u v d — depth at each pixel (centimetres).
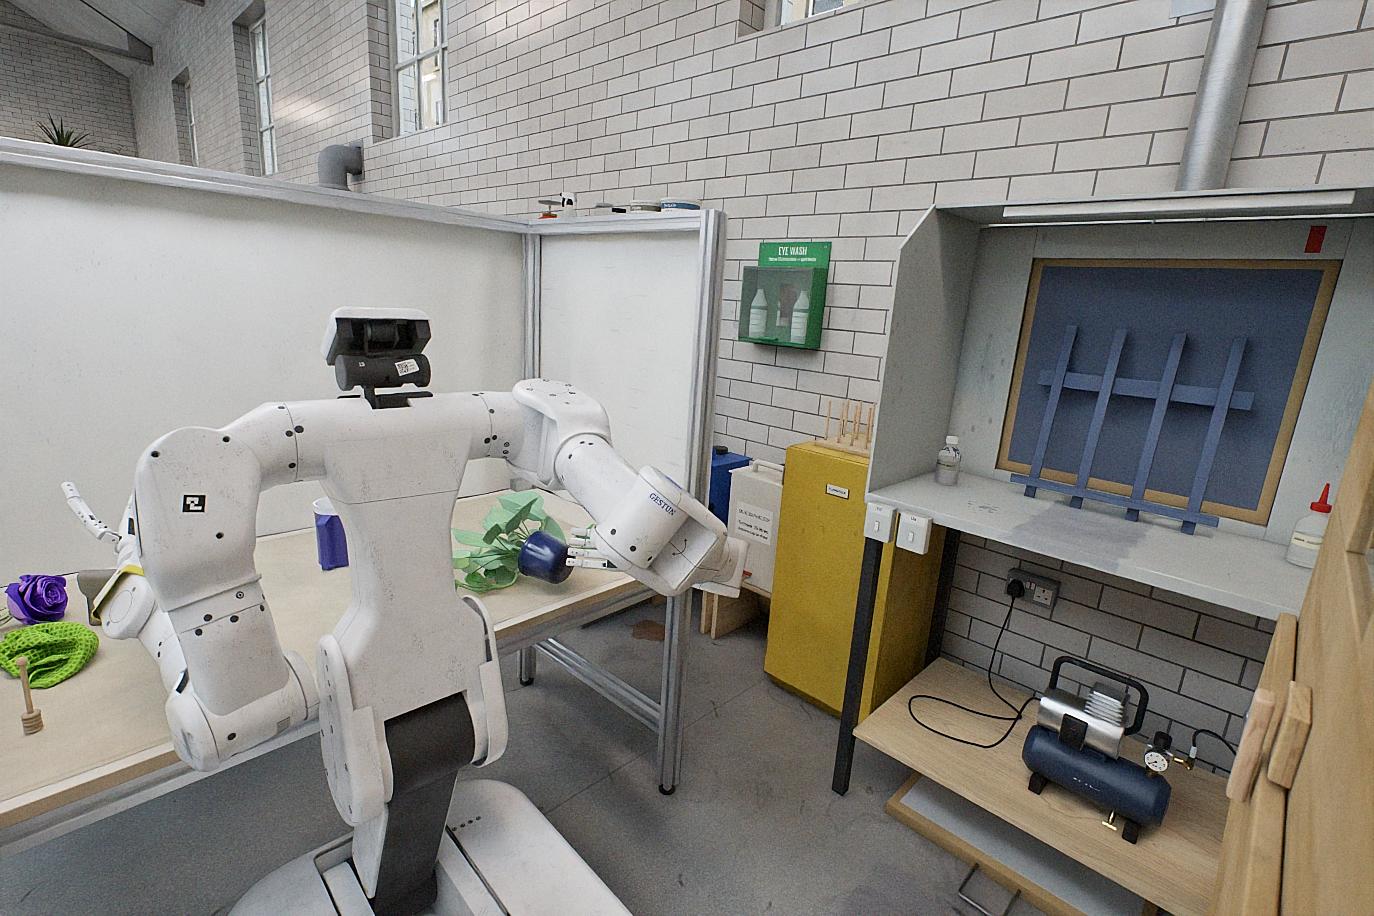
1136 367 161.2
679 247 158.7
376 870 100.1
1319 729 37.4
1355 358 133.7
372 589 84.2
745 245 271.8
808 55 240.8
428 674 89.9
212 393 146.8
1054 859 162.7
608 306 179.2
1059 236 168.0
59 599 115.2
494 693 95.3
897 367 161.9
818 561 210.4
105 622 86.1
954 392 191.9
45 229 122.0
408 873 106.0
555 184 356.8
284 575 139.9
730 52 265.0
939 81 209.6
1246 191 119.3
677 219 152.8
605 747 197.3
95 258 128.1
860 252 236.1
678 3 280.8
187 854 152.2
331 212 157.0
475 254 186.1
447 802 101.1
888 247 228.5
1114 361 160.4
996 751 173.8
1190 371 153.9
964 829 170.3
